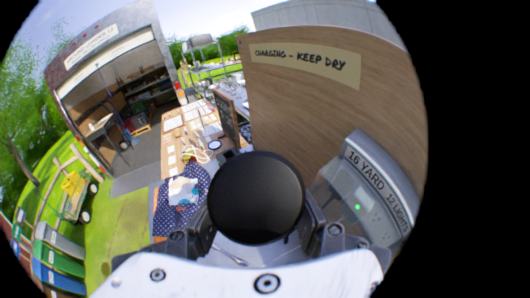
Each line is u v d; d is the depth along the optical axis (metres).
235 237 0.075
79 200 1.421
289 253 0.280
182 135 1.191
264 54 0.304
